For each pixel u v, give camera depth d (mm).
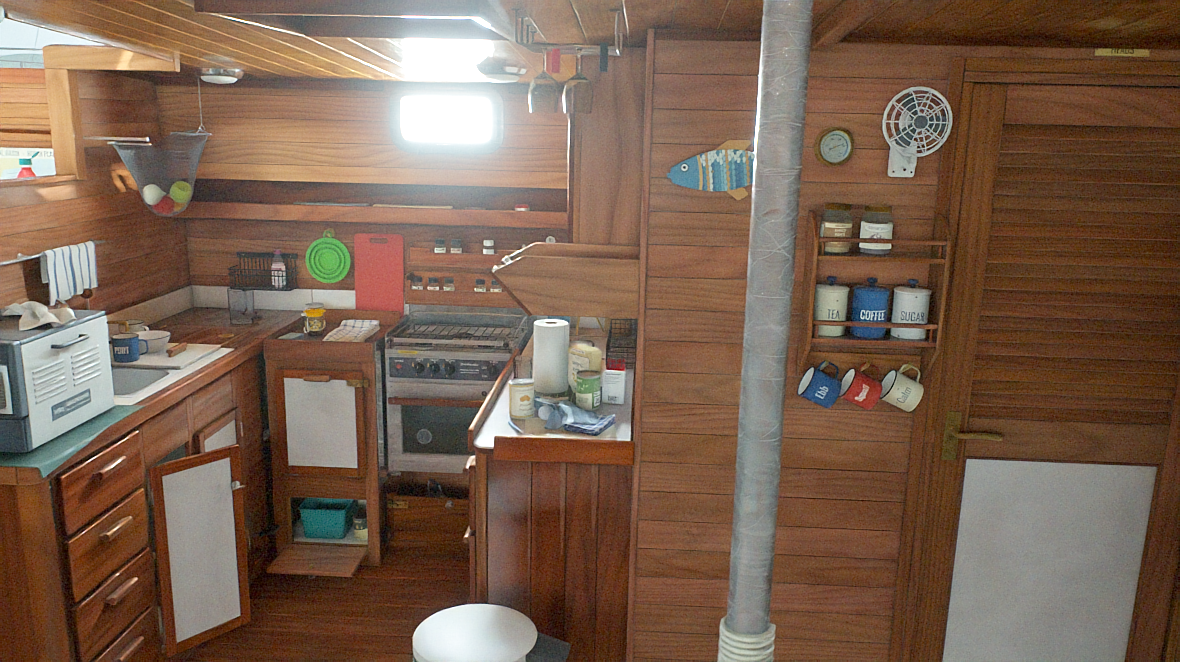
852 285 2509
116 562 2719
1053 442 2577
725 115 2428
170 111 3929
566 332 3156
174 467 2950
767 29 743
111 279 3632
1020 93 2378
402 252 4164
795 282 2515
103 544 2650
